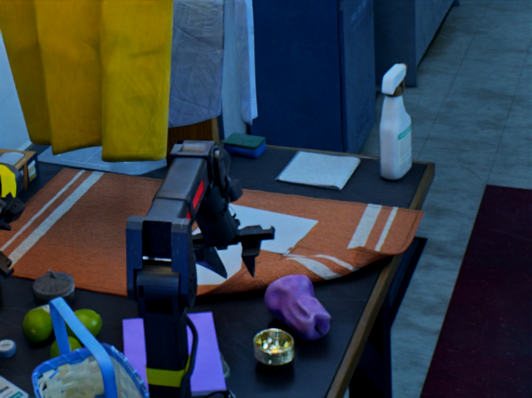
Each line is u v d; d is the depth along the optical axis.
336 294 1.969
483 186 4.170
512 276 3.544
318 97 4.226
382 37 5.245
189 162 1.520
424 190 2.331
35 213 2.428
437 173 4.323
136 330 1.917
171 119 2.249
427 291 3.519
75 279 2.125
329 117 4.231
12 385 1.815
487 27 5.951
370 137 4.734
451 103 4.990
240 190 1.701
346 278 2.017
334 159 2.497
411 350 3.226
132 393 1.628
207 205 1.591
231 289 1.981
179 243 1.344
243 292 1.990
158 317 1.364
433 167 2.424
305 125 4.295
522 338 3.218
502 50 5.577
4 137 2.749
